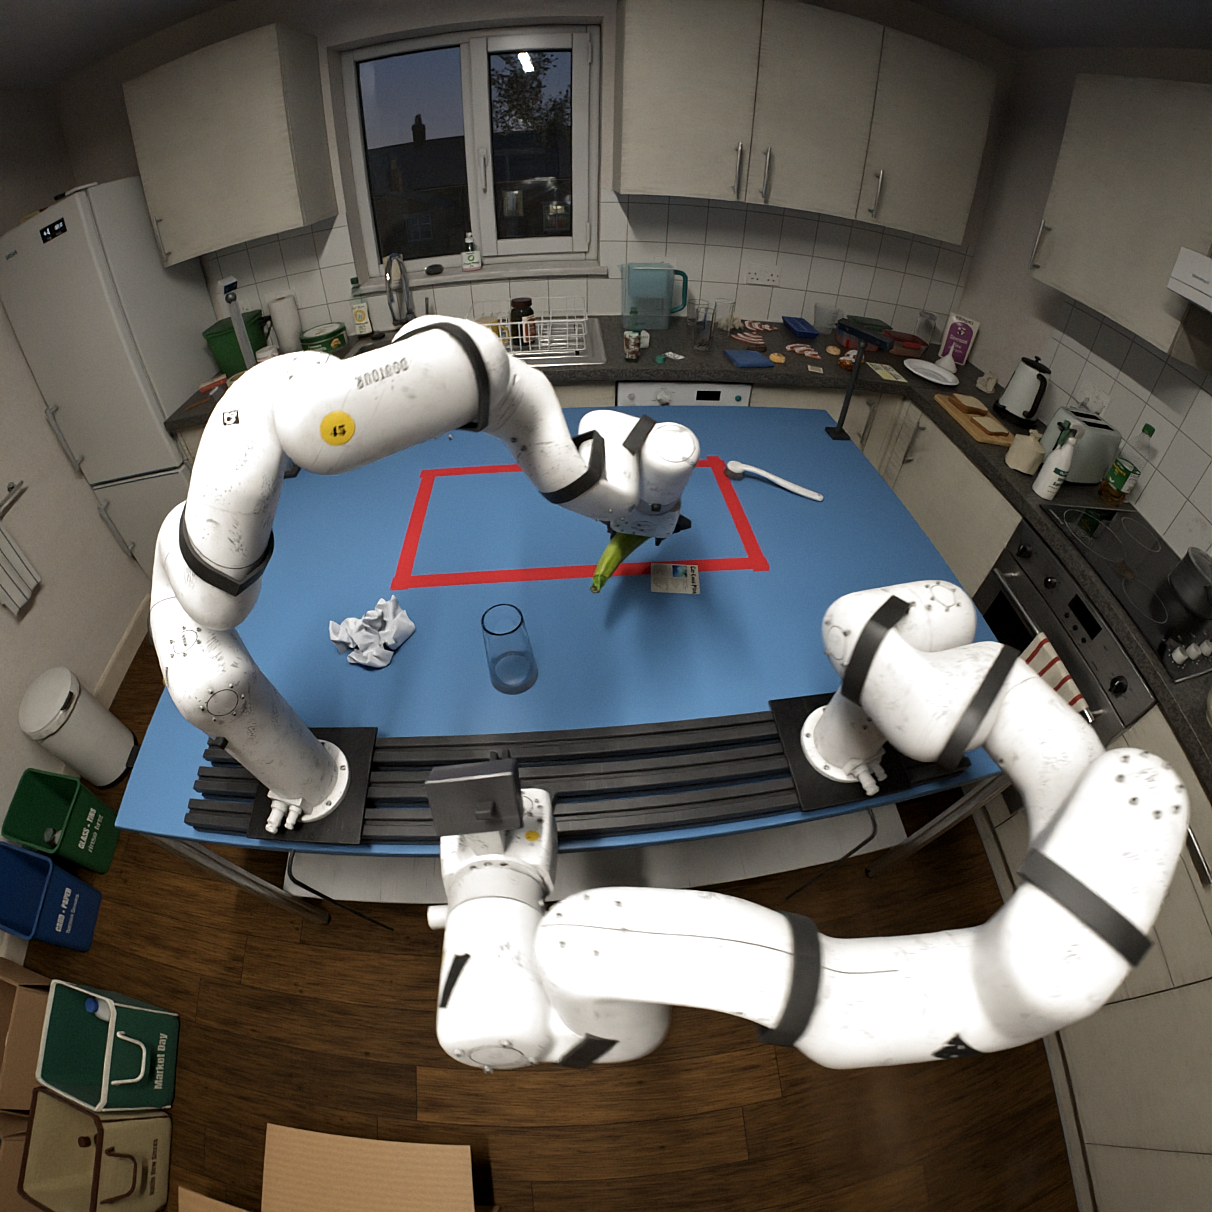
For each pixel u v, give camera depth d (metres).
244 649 0.455
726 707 0.800
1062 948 0.161
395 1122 0.831
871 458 1.841
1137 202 0.691
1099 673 0.894
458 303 1.807
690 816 0.637
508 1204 0.710
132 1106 0.575
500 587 0.969
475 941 0.290
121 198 0.941
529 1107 0.900
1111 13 0.489
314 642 0.864
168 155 0.941
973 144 1.129
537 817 0.422
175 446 1.492
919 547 1.087
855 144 1.191
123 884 1.123
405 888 1.088
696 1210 0.707
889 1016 0.207
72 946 0.874
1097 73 0.743
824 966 0.233
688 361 1.561
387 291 1.478
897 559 1.055
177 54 0.837
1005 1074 0.841
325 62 1.045
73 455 1.389
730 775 0.679
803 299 1.883
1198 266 0.543
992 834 1.321
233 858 1.268
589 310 1.886
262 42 0.781
